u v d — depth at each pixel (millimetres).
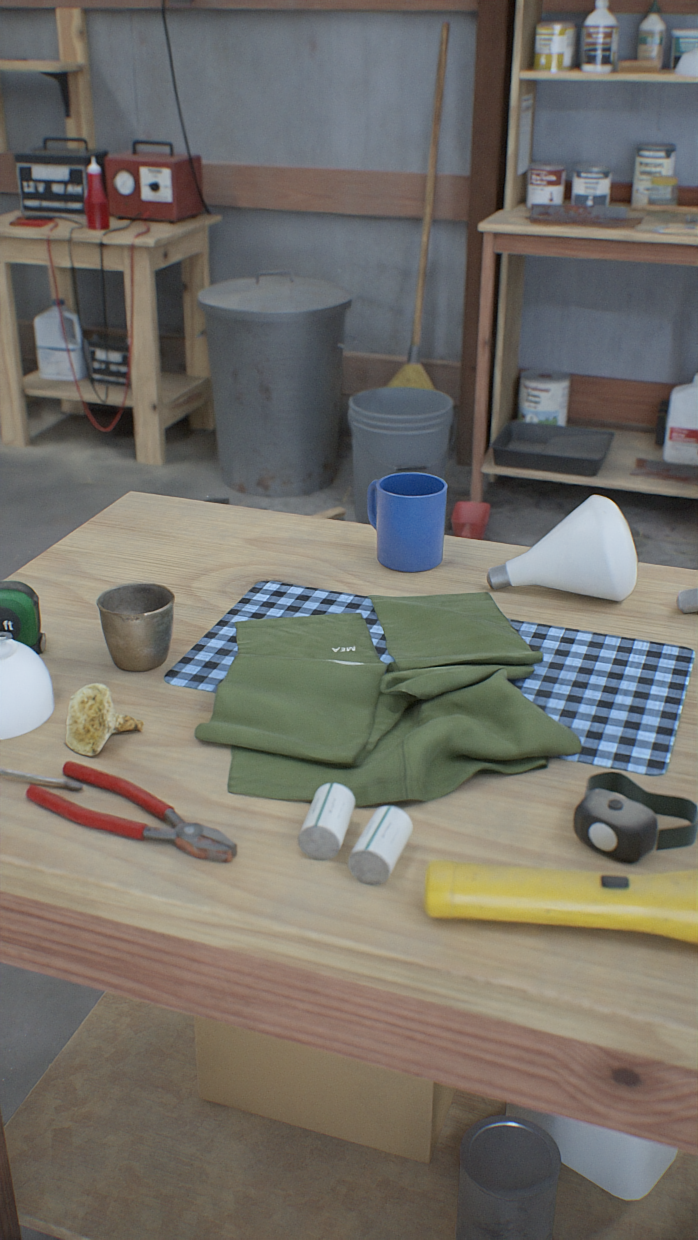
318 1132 1557
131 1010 1741
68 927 1028
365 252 4308
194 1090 1616
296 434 3961
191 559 1519
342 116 4145
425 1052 948
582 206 3607
